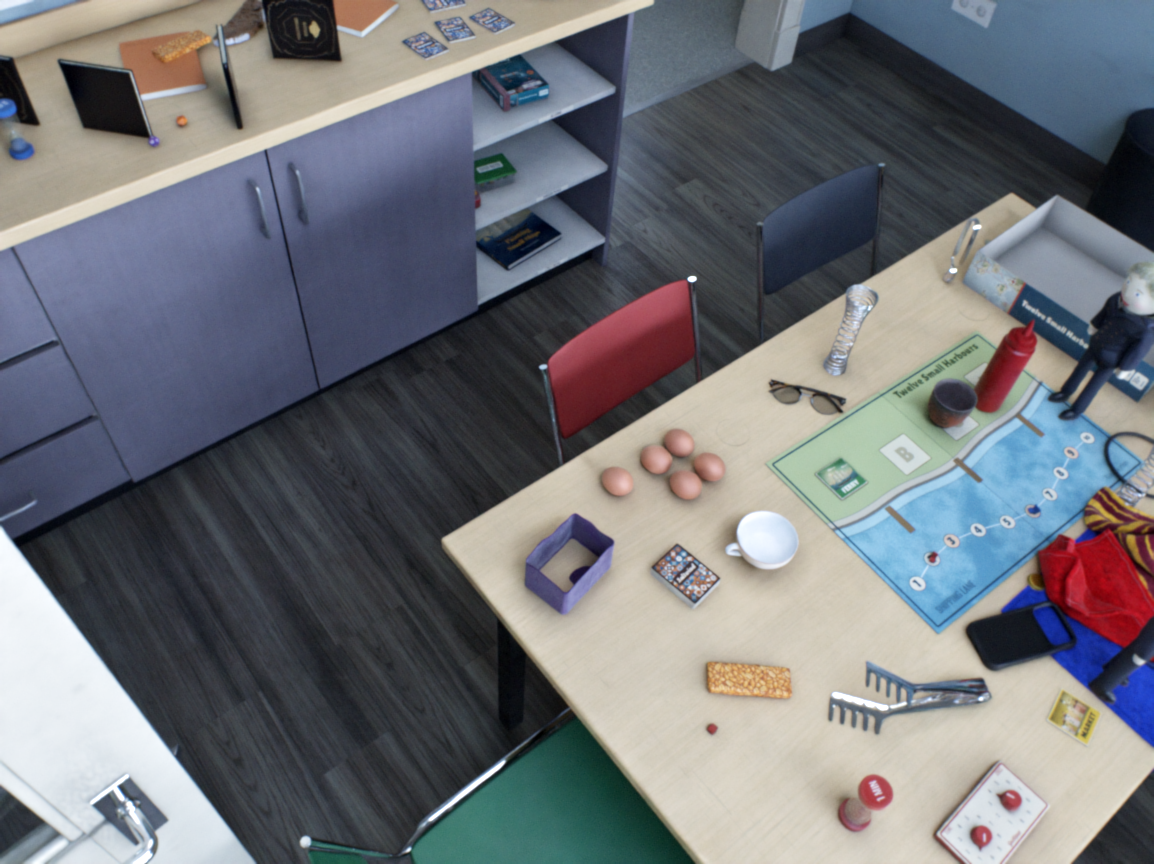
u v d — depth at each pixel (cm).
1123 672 134.0
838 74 377.0
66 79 178.3
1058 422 172.8
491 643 221.9
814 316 186.5
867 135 352.7
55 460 211.5
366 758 204.2
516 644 176.8
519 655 181.5
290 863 190.5
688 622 144.9
